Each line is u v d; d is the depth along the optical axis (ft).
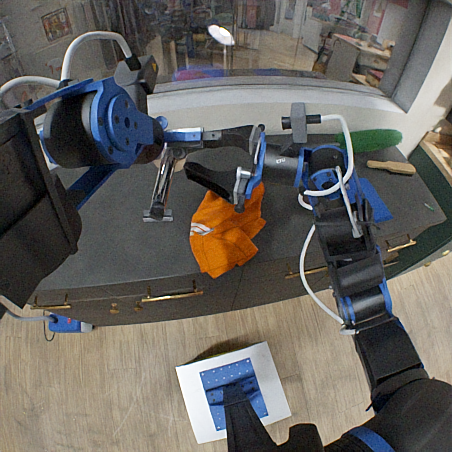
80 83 0.348
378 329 0.773
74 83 0.364
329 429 2.893
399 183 2.082
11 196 0.235
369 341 0.702
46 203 0.286
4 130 0.202
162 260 1.636
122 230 1.771
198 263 1.610
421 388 0.400
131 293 2.035
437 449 0.206
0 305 0.188
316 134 2.464
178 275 1.579
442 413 0.287
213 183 0.985
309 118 0.729
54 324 3.356
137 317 3.194
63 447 2.508
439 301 3.997
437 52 1.339
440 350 3.344
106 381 3.425
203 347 3.859
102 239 1.726
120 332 3.957
